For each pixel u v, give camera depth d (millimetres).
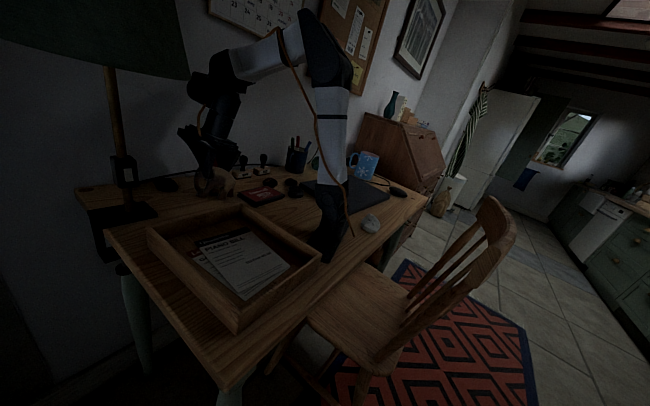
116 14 264
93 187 495
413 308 832
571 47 2765
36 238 479
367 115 1323
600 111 3770
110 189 505
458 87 1868
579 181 3981
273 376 911
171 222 405
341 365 1015
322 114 454
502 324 1547
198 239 436
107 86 343
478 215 722
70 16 244
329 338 649
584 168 4024
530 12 2401
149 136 557
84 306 613
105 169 518
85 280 587
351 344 644
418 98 2018
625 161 3750
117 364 757
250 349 296
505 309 1712
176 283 349
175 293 335
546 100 3379
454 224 3021
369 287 877
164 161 608
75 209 508
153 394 767
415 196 1106
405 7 1200
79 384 683
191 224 441
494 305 1716
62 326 593
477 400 1046
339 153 473
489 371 1199
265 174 824
